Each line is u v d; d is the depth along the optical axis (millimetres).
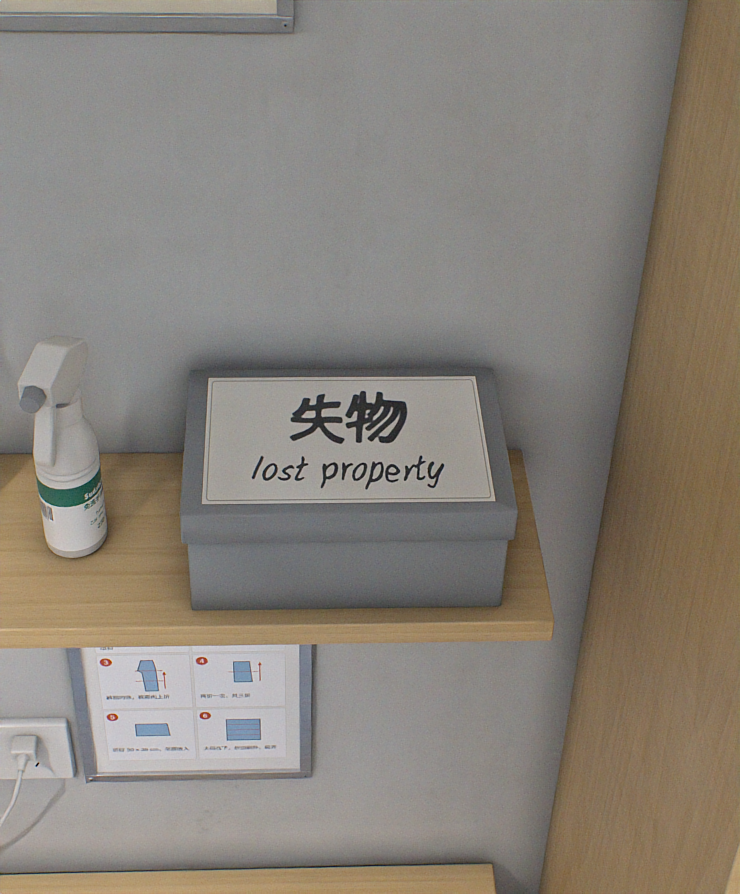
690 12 1090
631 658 1295
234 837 1699
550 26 1104
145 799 1649
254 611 1197
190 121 1139
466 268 1233
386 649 1515
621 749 1337
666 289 1165
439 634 1200
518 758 1634
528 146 1165
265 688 1537
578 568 1456
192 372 1257
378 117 1144
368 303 1251
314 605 1197
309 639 1197
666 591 1173
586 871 1500
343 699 1560
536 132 1158
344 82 1124
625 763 1322
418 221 1203
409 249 1219
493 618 1198
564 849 1619
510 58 1118
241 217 1193
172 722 1564
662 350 1179
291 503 1139
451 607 1206
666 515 1171
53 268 1215
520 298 1254
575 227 1213
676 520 1141
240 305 1246
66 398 1136
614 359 1299
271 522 1134
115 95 1123
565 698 1575
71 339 1156
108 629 1180
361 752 1615
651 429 1217
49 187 1169
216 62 1110
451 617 1198
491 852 1739
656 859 1213
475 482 1163
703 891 1076
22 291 1228
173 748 1590
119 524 1267
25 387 1099
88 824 1672
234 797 1654
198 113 1135
